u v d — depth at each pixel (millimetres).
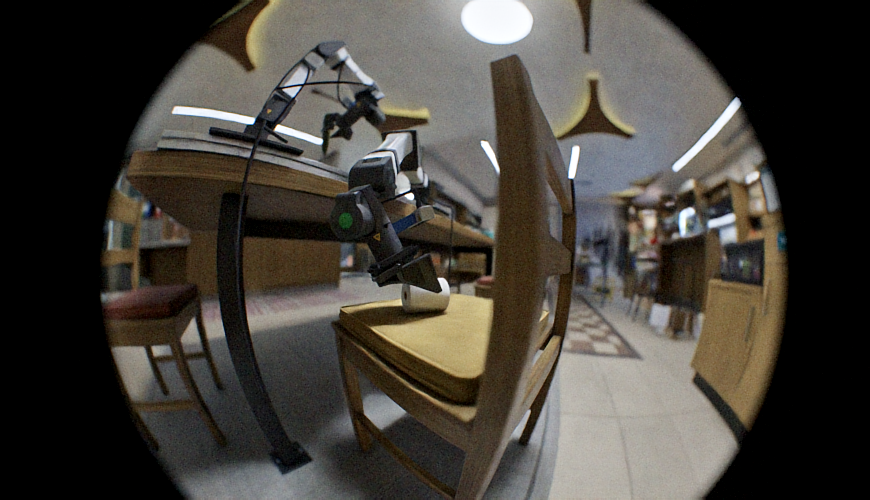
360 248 6147
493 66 121
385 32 824
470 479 158
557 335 420
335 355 996
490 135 2917
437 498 280
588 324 1733
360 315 348
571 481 267
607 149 2332
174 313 160
